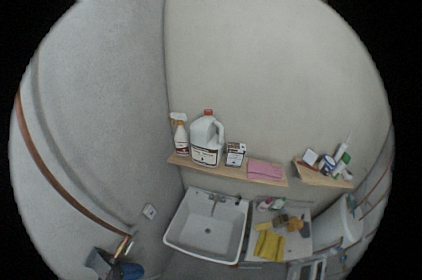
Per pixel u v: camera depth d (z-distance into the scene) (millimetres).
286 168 588
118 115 324
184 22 296
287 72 312
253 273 739
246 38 289
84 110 191
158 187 674
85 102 186
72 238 105
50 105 74
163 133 633
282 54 272
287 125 451
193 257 1038
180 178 1002
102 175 291
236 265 886
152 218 591
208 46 363
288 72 310
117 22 126
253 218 743
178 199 1039
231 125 569
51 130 94
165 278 726
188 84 509
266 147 566
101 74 201
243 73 397
